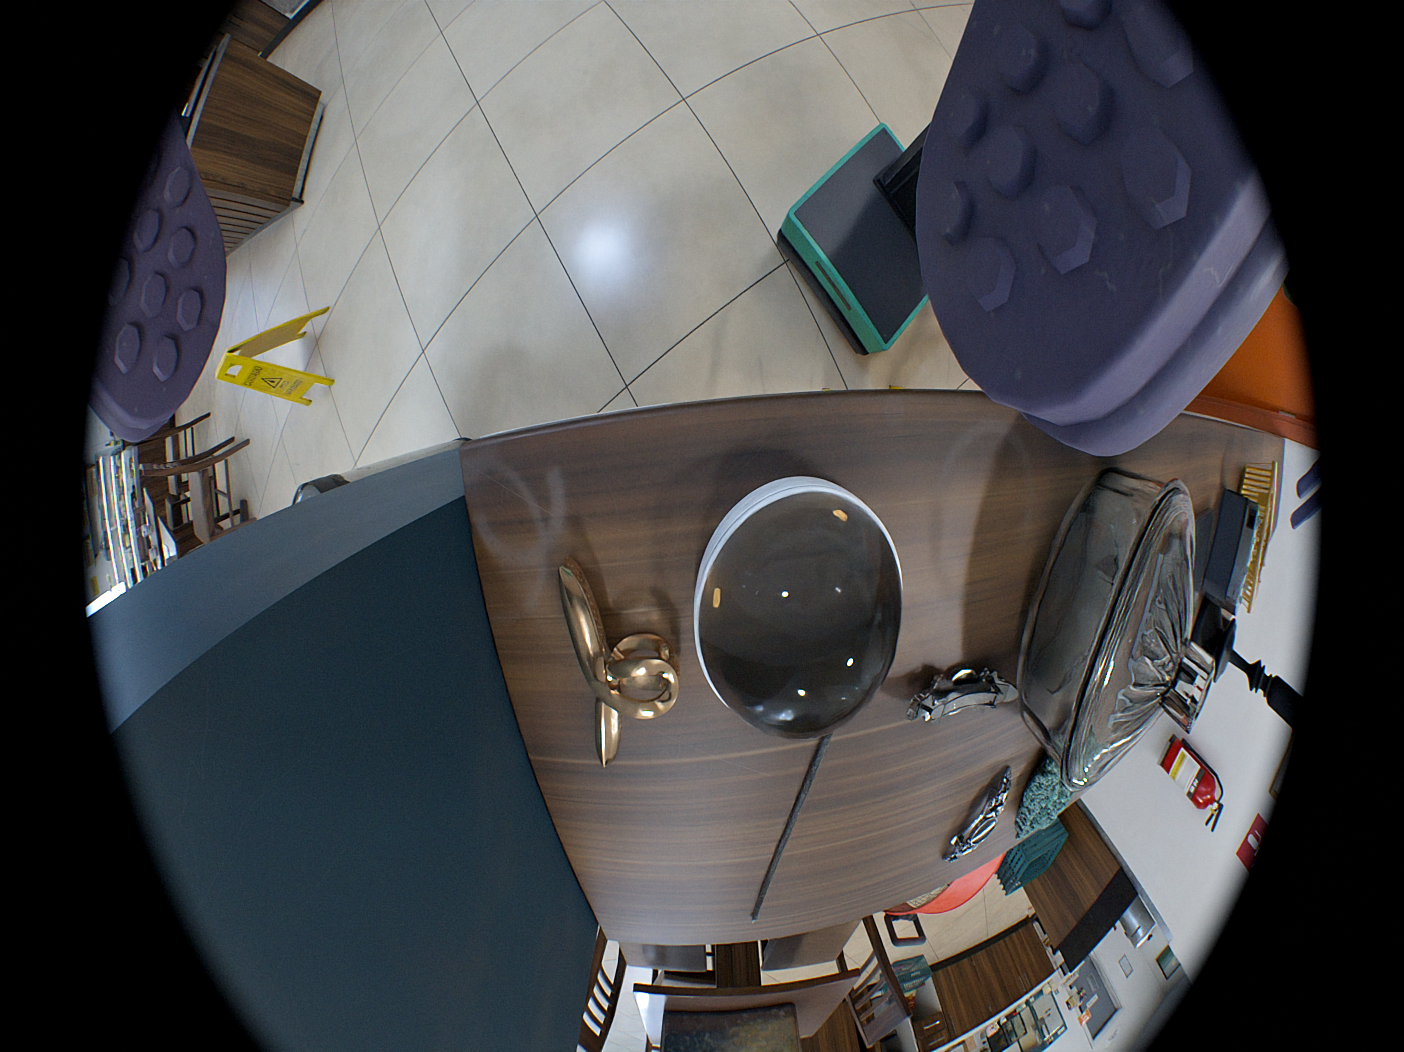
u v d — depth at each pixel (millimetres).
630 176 1013
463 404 1159
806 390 1147
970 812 197
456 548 149
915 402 143
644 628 164
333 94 776
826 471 150
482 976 92
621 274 1081
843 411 145
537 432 148
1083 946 681
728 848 195
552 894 175
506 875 137
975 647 167
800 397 145
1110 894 690
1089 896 839
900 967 2023
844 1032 1786
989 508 152
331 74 730
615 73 922
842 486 151
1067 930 868
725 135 981
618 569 159
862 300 862
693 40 892
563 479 151
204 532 808
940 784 188
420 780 101
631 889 207
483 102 919
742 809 187
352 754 72
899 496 151
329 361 1105
